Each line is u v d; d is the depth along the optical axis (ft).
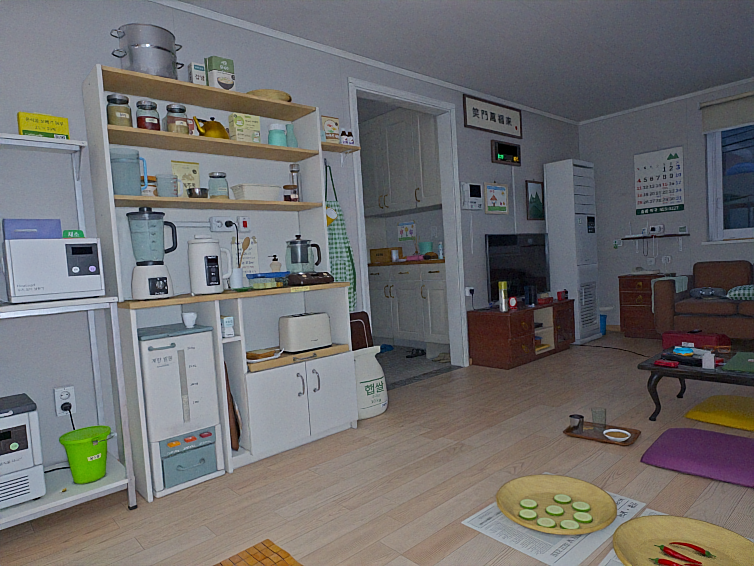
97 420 7.402
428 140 13.789
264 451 7.642
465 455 7.448
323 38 9.833
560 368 12.478
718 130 14.565
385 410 9.924
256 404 7.549
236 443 7.545
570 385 10.877
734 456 6.430
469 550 5.051
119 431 7.368
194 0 8.159
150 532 5.803
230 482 7.027
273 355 7.952
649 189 16.153
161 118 7.928
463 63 11.576
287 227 9.508
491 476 6.692
